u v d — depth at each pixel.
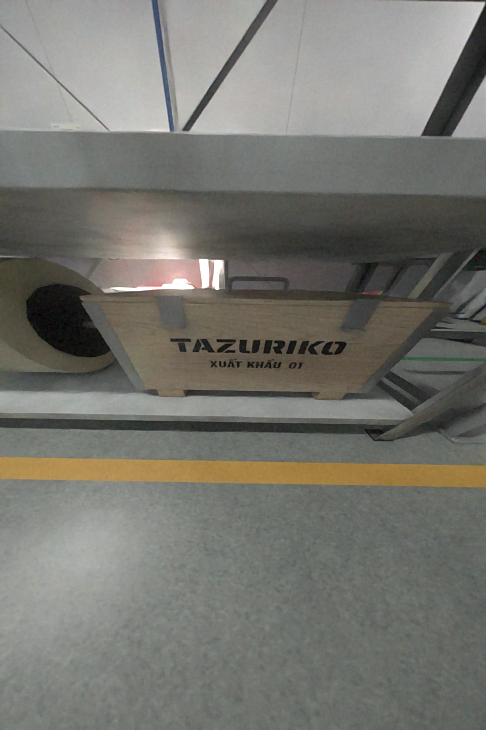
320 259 0.437
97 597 0.201
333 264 1.636
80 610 0.193
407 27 0.868
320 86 0.985
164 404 0.368
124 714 0.147
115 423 0.443
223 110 1.045
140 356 0.301
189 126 0.335
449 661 0.170
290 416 0.342
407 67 0.942
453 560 0.233
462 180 0.110
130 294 0.257
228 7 0.840
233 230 0.201
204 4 0.836
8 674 0.161
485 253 1.451
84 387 0.421
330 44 0.900
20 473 0.326
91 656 0.170
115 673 0.162
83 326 0.413
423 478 0.330
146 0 0.831
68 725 0.143
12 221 0.183
